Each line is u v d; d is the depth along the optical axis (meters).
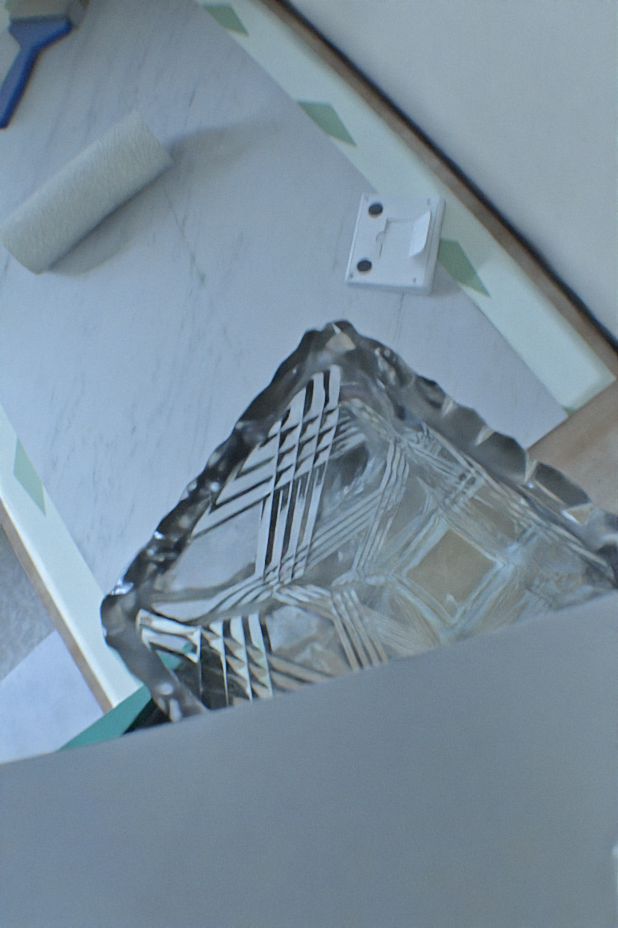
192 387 0.507
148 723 0.081
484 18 0.315
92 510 0.511
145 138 0.487
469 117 0.418
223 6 0.560
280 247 0.508
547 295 0.461
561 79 0.298
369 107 0.511
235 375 0.501
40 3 0.577
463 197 0.484
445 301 0.474
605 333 0.463
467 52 0.357
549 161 0.367
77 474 0.518
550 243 0.445
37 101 0.590
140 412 0.514
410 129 0.502
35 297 0.552
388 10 0.402
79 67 0.585
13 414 0.540
